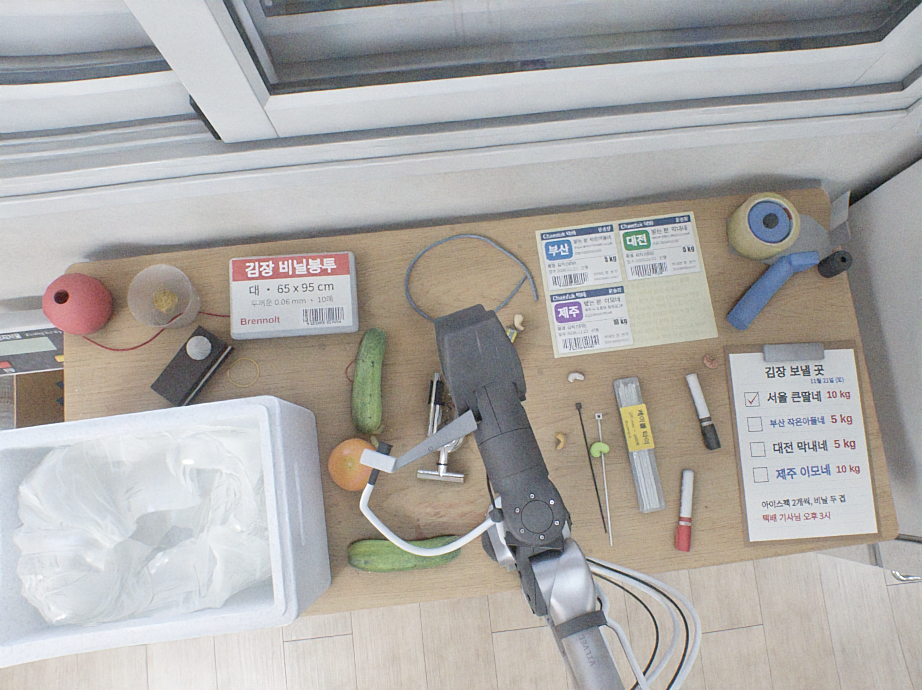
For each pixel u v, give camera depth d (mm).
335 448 936
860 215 1136
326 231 1085
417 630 1651
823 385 1021
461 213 1072
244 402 796
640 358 1027
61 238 987
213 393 1008
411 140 819
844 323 1043
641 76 764
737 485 996
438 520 980
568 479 993
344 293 1009
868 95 831
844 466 1000
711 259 1057
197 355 961
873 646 1659
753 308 998
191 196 880
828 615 1671
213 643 1638
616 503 988
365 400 964
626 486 993
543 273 1048
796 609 1673
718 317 1041
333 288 1009
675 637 748
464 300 1039
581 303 1040
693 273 1052
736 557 977
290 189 917
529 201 1056
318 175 861
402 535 975
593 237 1059
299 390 1010
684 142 887
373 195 966
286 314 1000
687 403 1016
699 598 1675
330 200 967
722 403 1017
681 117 840
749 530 981
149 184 839
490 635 1652
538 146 856
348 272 1015
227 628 751
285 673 1628
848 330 1041
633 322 1037
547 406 1012
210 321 1027
